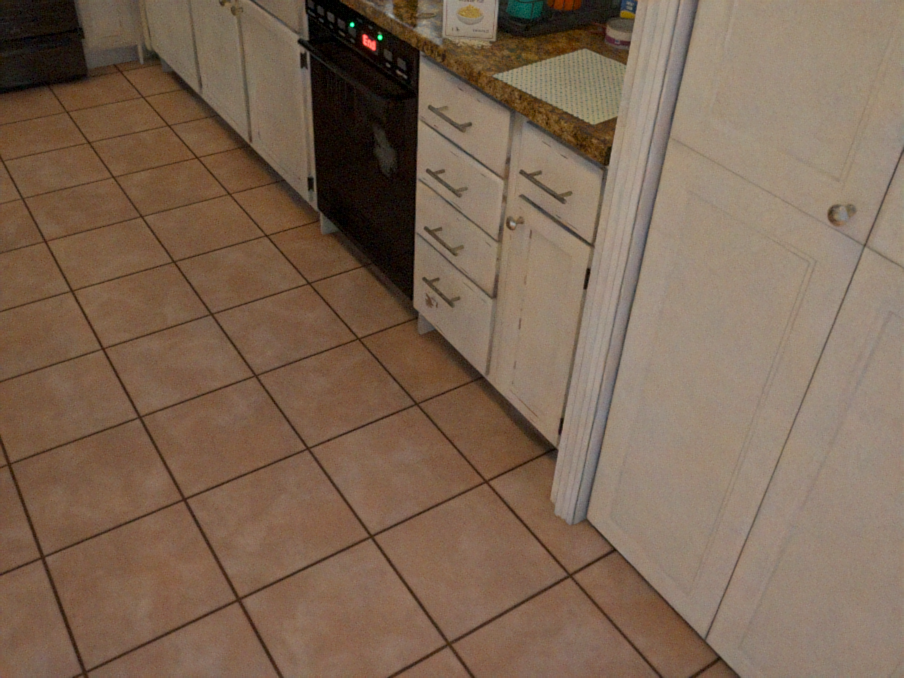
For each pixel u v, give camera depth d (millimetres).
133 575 1880
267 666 1729
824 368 1318
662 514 1791
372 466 2159
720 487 1615
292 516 2026
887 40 1085
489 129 1878
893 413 1250
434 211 2195
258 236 2950
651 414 1719
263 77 2899
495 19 1903
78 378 2359
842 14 1124
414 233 2372
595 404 1805
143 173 3252
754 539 1569
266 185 3223
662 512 1789
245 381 2381
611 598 1890
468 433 2264
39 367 2387
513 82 1756
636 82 1405
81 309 2599
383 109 2285
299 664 1735
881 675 1424
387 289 2745
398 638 1791
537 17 1987
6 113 3596
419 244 2319
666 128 1437
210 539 1964
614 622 1844
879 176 1144
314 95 2622
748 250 1381
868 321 1228
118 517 2000
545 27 2010
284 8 2568
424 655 1764
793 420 1410
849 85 1148
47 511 2003
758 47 1247
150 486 2076
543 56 1878
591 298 1713
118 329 2530
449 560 1949
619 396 1775
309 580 1891
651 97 1397
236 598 1849
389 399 2351
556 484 2052
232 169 3306
